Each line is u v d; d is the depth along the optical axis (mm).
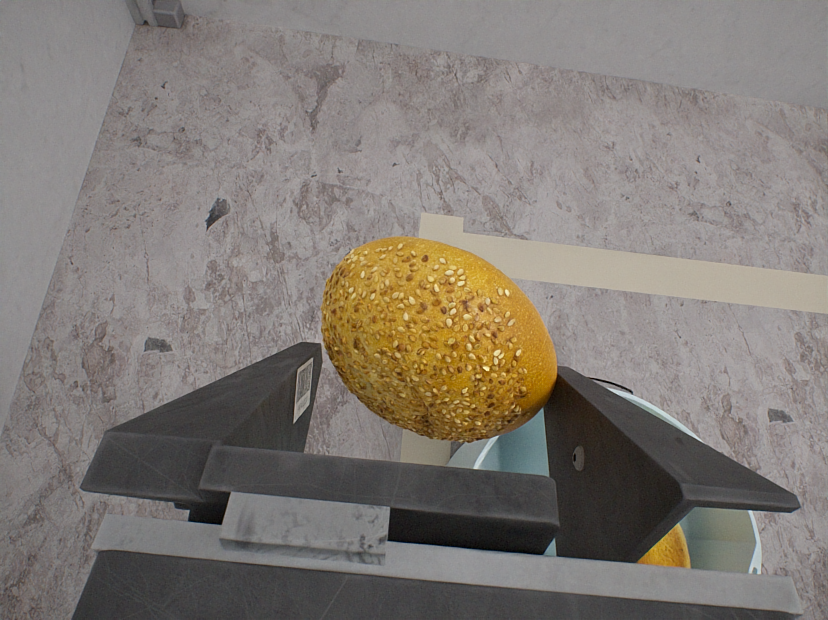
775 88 531
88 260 432
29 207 389
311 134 485
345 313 160
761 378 451
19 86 363
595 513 130
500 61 529
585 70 533
